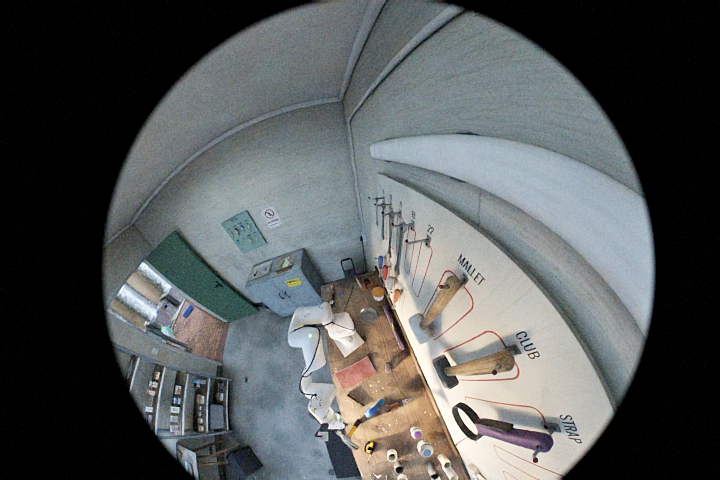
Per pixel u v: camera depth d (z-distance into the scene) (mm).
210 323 1853
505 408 138
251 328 1890
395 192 423
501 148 76
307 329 465
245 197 1004
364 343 992
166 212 498
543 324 97
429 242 327
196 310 2048
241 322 1955
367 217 1195
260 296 1524
